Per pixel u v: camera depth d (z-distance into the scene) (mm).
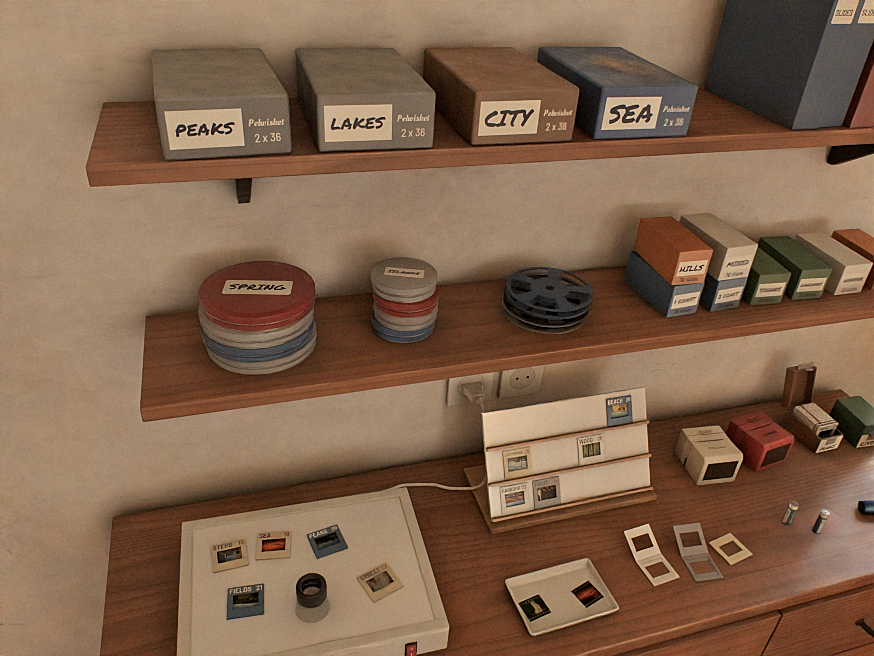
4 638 1279
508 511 1209
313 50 859
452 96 826
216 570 1040
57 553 1210
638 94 815
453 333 1014
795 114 905
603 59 910
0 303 950
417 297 951
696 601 1112
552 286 1066
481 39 952
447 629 990
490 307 1080
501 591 1106
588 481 1252
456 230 1101
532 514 1225
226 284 919
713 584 1141
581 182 1122
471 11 928
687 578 1148
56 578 1240
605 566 1158
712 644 1117
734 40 991
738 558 1184
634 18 1000
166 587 1076
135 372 1067
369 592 1024
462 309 1070
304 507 1149
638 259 1127
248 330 869
